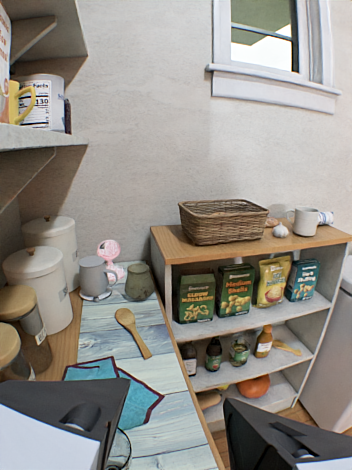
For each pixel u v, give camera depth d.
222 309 0.903
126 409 0.388
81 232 0.926
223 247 0.775
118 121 0.838
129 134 0.861
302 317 1.159
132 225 0.965
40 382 0.066
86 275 0.711
